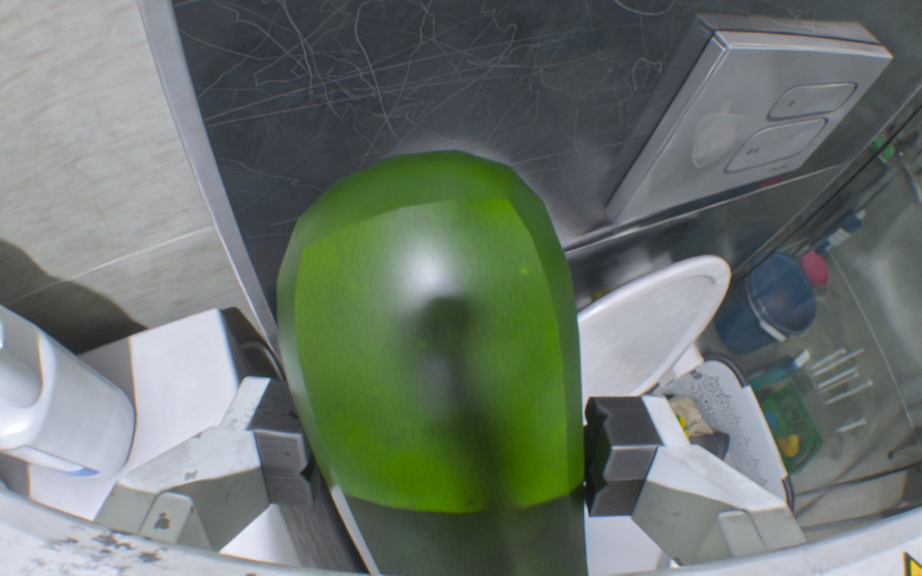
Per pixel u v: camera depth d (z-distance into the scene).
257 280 0.262
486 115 0.221
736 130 0.299
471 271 0.059
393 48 0.166
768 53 0.227
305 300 0.062
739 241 0.659
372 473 0.067
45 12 0.167
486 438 0.065
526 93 0.217
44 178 0.251
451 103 0.205
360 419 0.063
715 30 0.218
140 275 0.386
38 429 0.229
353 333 0.060
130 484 0.061
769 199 0.537
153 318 0.451
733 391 1.118
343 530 1.048
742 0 0.201
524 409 0.066
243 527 0.080
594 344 0.579
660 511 0.081
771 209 0.584
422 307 0.058
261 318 0.300
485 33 0.176
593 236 0.405
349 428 0.065
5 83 0.182
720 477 0.072
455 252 0.058
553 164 0.281
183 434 0.370
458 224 0.059
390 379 0.061
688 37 0.217
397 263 0.058
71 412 0.264
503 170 0.069
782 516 0.062
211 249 0.404
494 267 0.060
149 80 0.240
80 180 0.271
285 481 0.083
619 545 0.932
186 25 0.122
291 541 0.352
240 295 0.488
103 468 0.317
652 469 0.082
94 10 0.184
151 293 0.415
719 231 0.561
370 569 0.088
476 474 0.067
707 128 0.279
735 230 0.592
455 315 0.059
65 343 0.411
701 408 1.230
